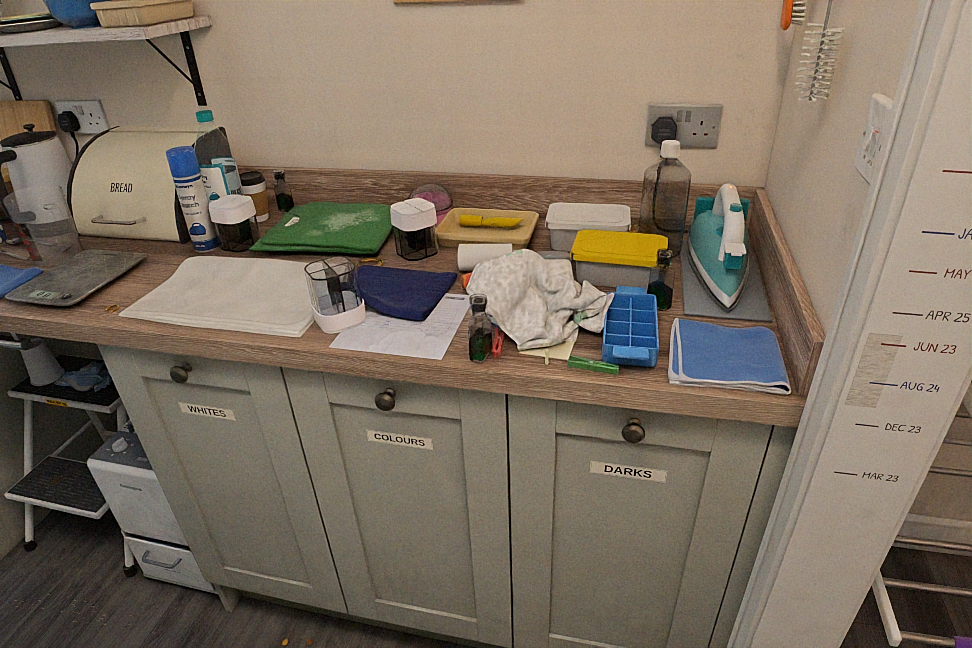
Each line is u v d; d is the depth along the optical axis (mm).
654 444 924
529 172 1365
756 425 863
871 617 1490
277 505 1248
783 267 965
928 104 536
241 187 1348
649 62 1189
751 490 927
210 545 1381
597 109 1259
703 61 1165
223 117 1467
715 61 1160
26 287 1149
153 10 1189
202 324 1035
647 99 1226
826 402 725
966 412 1344
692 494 970
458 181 1396
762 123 1198
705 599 1084
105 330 1050
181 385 1121
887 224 599
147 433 1212
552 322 933
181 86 1449
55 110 1568
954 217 575
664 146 1097
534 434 969
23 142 1324
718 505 959
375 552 1254
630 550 1072
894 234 599
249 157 1509
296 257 1257
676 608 1115
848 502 785
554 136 1310
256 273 1169
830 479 773
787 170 1072
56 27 1332
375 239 1257
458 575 1229
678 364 880
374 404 1017
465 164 1390
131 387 1147
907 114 566
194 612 1574
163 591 1629
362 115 1384
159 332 1023
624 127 1266
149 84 1466
